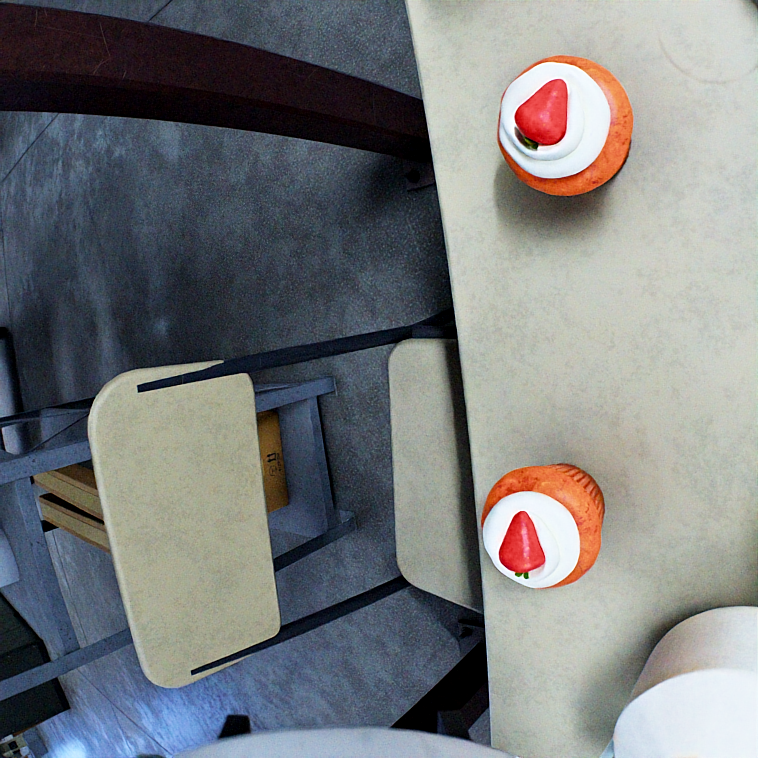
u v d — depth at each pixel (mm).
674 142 268
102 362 2401
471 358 377
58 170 2492
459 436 730
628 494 321
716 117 249
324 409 1538
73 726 5081
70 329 2605
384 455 1431
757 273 253
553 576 294
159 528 590
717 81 243
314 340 1518
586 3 278
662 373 297
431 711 1081
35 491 3573
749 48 226
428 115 364
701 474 289
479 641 1319
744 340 263
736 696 196
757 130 236
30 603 1019
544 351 343
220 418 629
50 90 529
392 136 975
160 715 2933
